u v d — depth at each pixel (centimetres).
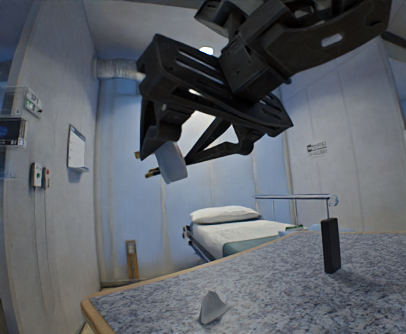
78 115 184.5
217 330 25.3
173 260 249.5
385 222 186.8
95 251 217.0
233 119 18.8
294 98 319.7
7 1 138.1
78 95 181.6
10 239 74.8
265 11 13.7
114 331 24.0
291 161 328.1
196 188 278.0
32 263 89.6
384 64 186.4
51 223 120.2
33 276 87.6
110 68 224.8
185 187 273.6
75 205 170.5
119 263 227.8
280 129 23.1
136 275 230.1
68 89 155.5
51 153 127.8
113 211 238.4
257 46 14.1
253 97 18.0
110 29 208.4
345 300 29.7
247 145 22.7
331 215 251.8
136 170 257.4
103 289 208.3
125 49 246.4
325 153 263.3
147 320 27.5
